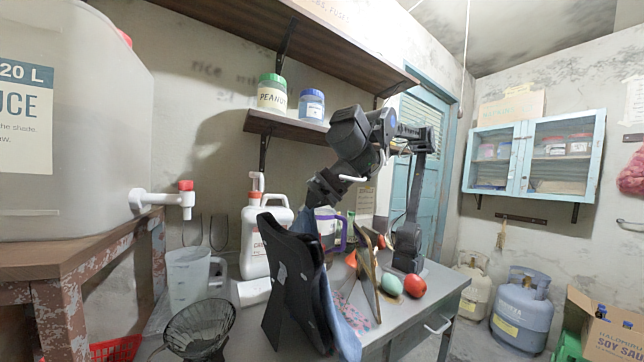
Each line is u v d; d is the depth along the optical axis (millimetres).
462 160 1548
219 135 578
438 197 1504
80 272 199
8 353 323
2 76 171
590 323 822
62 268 171
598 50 950
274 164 684
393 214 1199
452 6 922
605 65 929
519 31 1010
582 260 997
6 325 327
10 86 175
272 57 638
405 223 630
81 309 196
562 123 1037
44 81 191
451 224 1561
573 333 960
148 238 507
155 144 495
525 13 893
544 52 1134
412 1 924
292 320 398
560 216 1095
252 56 603
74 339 181
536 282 1128
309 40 570
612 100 912
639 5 727
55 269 166
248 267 524
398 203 1215
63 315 172
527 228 1238
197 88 533
